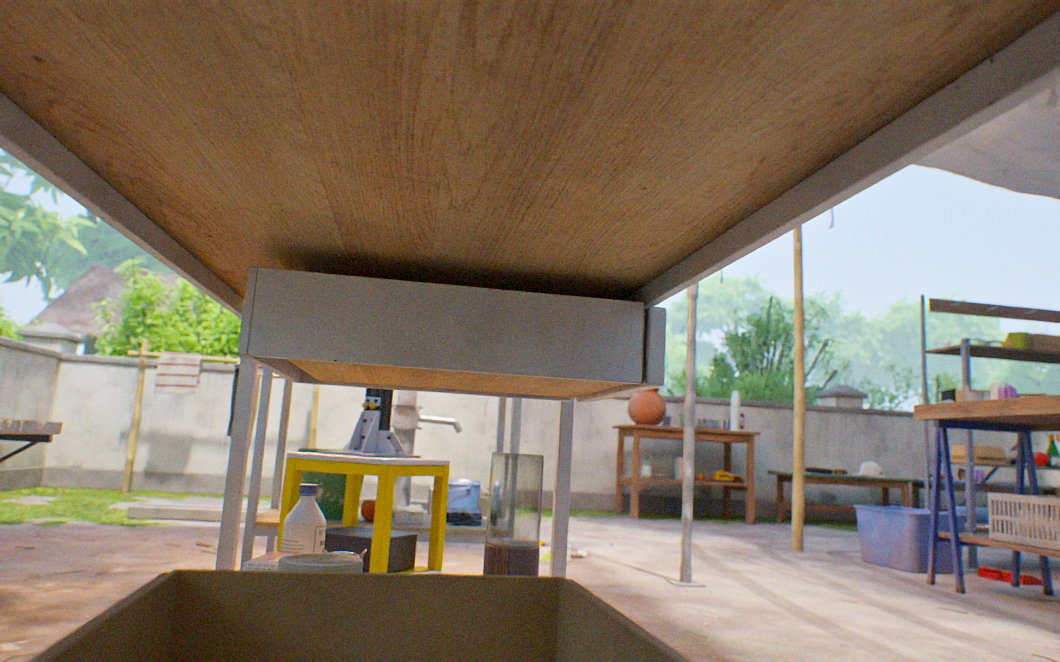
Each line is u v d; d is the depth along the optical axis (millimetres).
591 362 989
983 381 39142
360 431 2251
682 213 736
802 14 399
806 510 6989
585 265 964
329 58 473
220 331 7489
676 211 731
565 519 1526
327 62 478
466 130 570
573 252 904
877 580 3527
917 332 35269
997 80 420
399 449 2265
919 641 2325
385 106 536
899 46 424
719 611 2607
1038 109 3631
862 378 38832
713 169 620
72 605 2166
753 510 6244
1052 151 3805
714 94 492
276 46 462
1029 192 4364
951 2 382
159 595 455
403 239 888
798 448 4589
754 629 2361
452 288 971
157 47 471
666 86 485
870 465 6777
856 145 556
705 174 632
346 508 2408
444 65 473
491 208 754
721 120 529
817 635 2328
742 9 397
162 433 6119
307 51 466
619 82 483
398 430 4926
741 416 6569
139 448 6071
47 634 1858
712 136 556
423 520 2608
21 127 576
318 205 776
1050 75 389
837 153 574
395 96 520
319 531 1329
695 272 862
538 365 976
